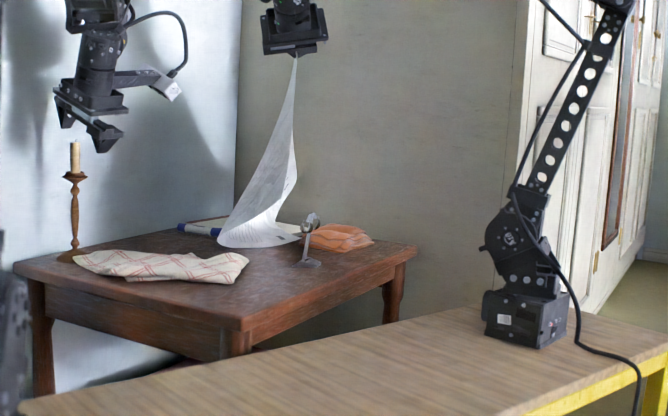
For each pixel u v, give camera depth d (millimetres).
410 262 1540
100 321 1136
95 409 803
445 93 1462
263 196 1261
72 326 1342
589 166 2099
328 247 1388
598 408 2013
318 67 1585
